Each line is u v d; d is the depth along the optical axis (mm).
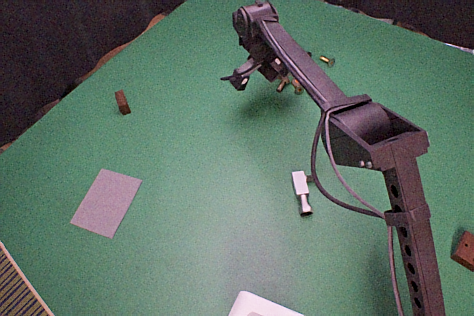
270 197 830
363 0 1237
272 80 863
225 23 1280
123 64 1183
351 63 1095
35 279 739
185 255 758
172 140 958
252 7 722
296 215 796
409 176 393
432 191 799
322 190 460
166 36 1261
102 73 1164
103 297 709
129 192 864
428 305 403
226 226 793
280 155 901
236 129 964
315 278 704
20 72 968
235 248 760
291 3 1336
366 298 668
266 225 787
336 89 530
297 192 800
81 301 705
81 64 1136
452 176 818
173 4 1373
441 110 950
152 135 975
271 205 817
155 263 751
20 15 876
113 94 1093
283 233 772
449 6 1038
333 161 459
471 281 658
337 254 731
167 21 1323
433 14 1097
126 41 1252
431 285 403
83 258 767
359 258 721
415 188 395
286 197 826
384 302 658
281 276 713
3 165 954
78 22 1055
